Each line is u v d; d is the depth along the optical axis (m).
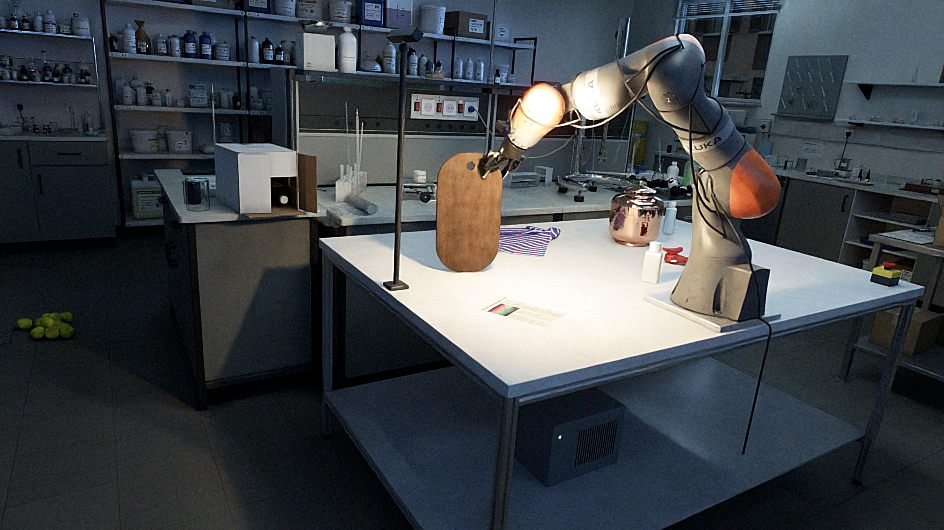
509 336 1.536
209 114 5.691
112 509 2.071
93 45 4.727
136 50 5.073
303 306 2.842
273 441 2.517
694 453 2.238
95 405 2.687
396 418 2.328
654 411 2.519
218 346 2.688
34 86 4.964
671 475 2.097
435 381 2.640
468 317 1.642
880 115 5.535
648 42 7.760
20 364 2.995
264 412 2.727
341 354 2.764
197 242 2.521
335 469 2.367
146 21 5.235
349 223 2.574
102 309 3.725
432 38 6.583
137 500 2.122
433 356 3.037
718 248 1.724
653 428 2.388
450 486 1.957
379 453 2.103
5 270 4.274
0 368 2.943
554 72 7.570
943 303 4.614
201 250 2.538
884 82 5.233
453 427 2.295
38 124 5.048
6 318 3.502
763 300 1.740
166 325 3.562
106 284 4.145
